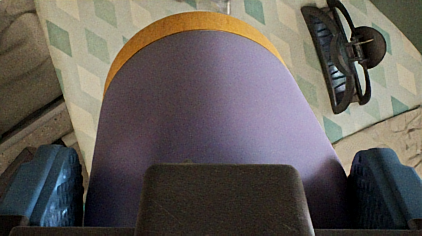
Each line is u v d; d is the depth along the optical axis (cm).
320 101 61.3
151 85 22.8
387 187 18.0
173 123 19.7
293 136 19.8
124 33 57.0
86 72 56.2
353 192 20.7
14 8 139.7
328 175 20.1
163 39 26.8
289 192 12.4
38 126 116.0
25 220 16.2
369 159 19.4
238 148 19.0
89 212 20.7
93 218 20.4
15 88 139.2
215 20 28.5
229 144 19.0
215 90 21.0
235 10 59.5
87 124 56.1
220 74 22.3
